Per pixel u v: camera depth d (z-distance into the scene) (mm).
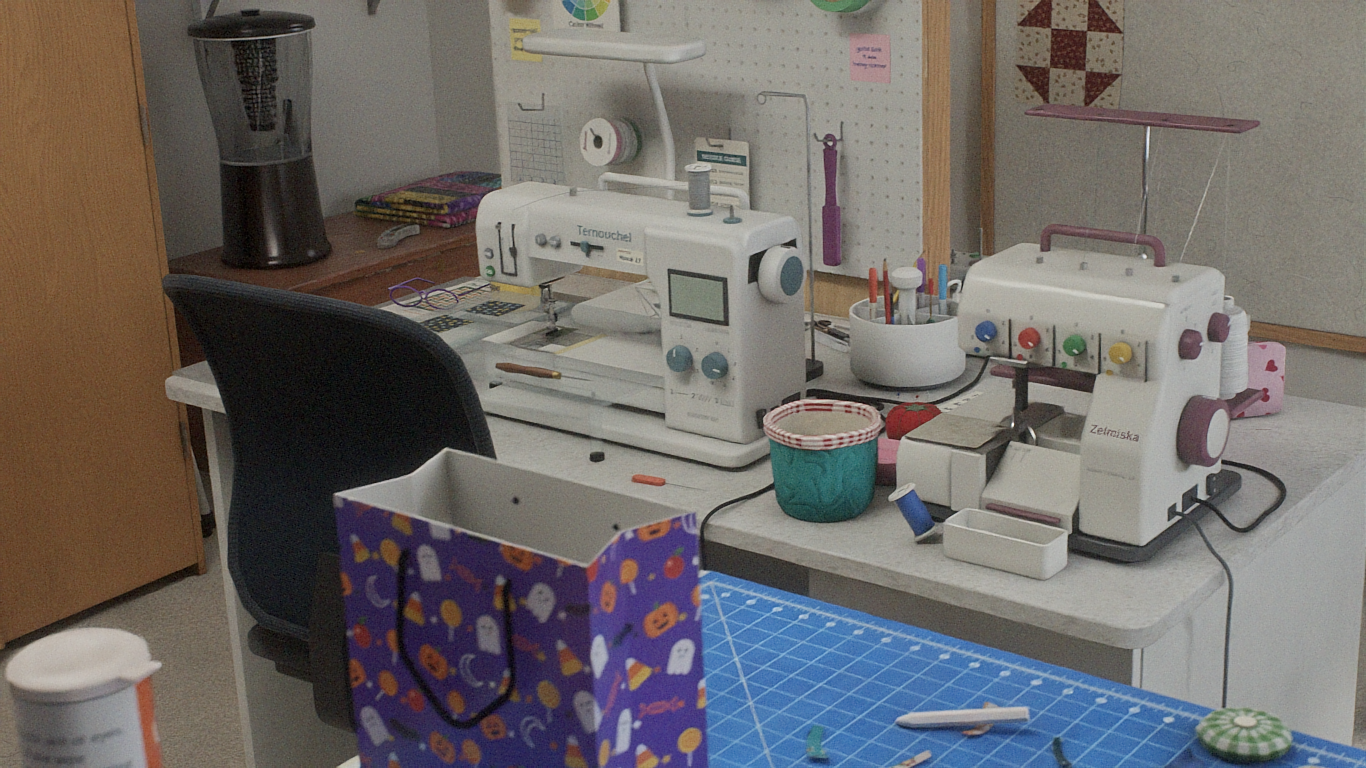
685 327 2339
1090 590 1961
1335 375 3784
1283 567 2238
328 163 4880
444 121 5130
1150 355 1963
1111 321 1986
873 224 2827
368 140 4974
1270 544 2105
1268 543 2100
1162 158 3858
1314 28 3600
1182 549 2050
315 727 3064
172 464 3873
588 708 1062
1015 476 2086
